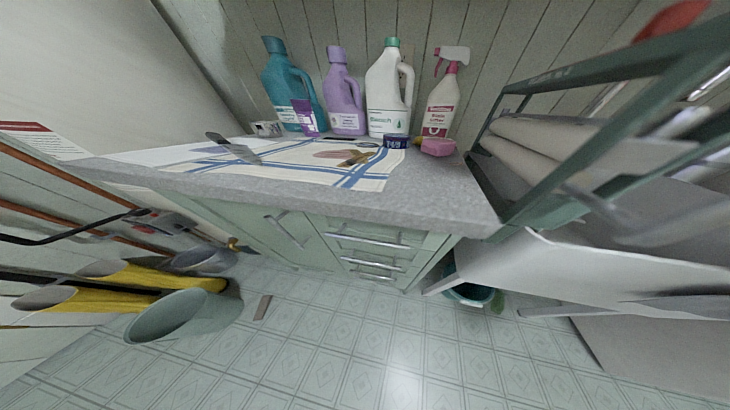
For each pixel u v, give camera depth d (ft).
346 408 1.630
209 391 1.688
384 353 2.005
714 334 1.327
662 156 0.394
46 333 1.777
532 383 1.836
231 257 2.910
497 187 0.789
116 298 1.849
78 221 1.826
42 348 1.776
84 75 0.974
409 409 1.642
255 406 1.618
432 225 0.576
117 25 0.995
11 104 0.934
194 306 2.137
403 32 1.327
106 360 1.852
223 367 1.843
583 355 2.069
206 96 1.490
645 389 1.832
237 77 1.867
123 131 1.182
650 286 0.766
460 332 2.227
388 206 0.568
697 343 1.387
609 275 0.751
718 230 1.113
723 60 0.265
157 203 1.696
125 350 1.931
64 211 1.738
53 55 0.889
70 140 1.118
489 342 2.145
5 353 1.603
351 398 1.687
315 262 2.083
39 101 0.955
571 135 0.543
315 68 1.648
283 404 1.636
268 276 2.819
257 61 1.698
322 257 1.708
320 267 2.292
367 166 0.925
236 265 2.979
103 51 0.982
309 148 1.233
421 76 1.535
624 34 1.130
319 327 2.209
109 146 1.202
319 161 0.969
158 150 1.024
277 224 0.882
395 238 0.976
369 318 2.328
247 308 2.373
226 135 1.682
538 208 0.606
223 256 2.727
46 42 0.862
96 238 1.882
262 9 1.377
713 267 0.557
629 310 1.181
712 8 0.994
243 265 2.985
